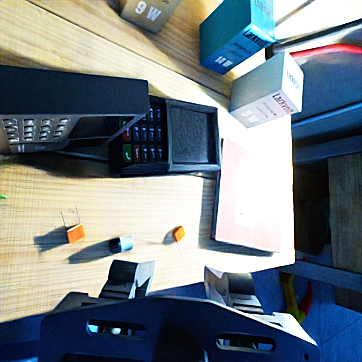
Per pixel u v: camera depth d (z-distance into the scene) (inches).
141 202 12.42
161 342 4.53
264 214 18.25
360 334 106.62
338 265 40.50
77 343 4.52
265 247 18.02
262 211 18.11
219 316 4.54
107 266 11.08
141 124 11.51
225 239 15.36
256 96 15.23
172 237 13.46
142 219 12.38
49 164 9.89
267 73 14.97
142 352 4.53
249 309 5.47
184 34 15.17
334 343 89.89
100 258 10.91
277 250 19.01
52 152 10.15
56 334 4.51
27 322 32.07
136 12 12.12
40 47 10.00
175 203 13.76
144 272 7.21
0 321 8.60
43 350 4.51
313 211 53.57
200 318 4.53
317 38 17.78
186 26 15.33
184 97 14.78
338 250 40.67
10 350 12.08
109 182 11.43
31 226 9.34
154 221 12.81
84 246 10.51
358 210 38.70
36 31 9.95
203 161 13.37
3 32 9.26
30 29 9.82
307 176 66.28
